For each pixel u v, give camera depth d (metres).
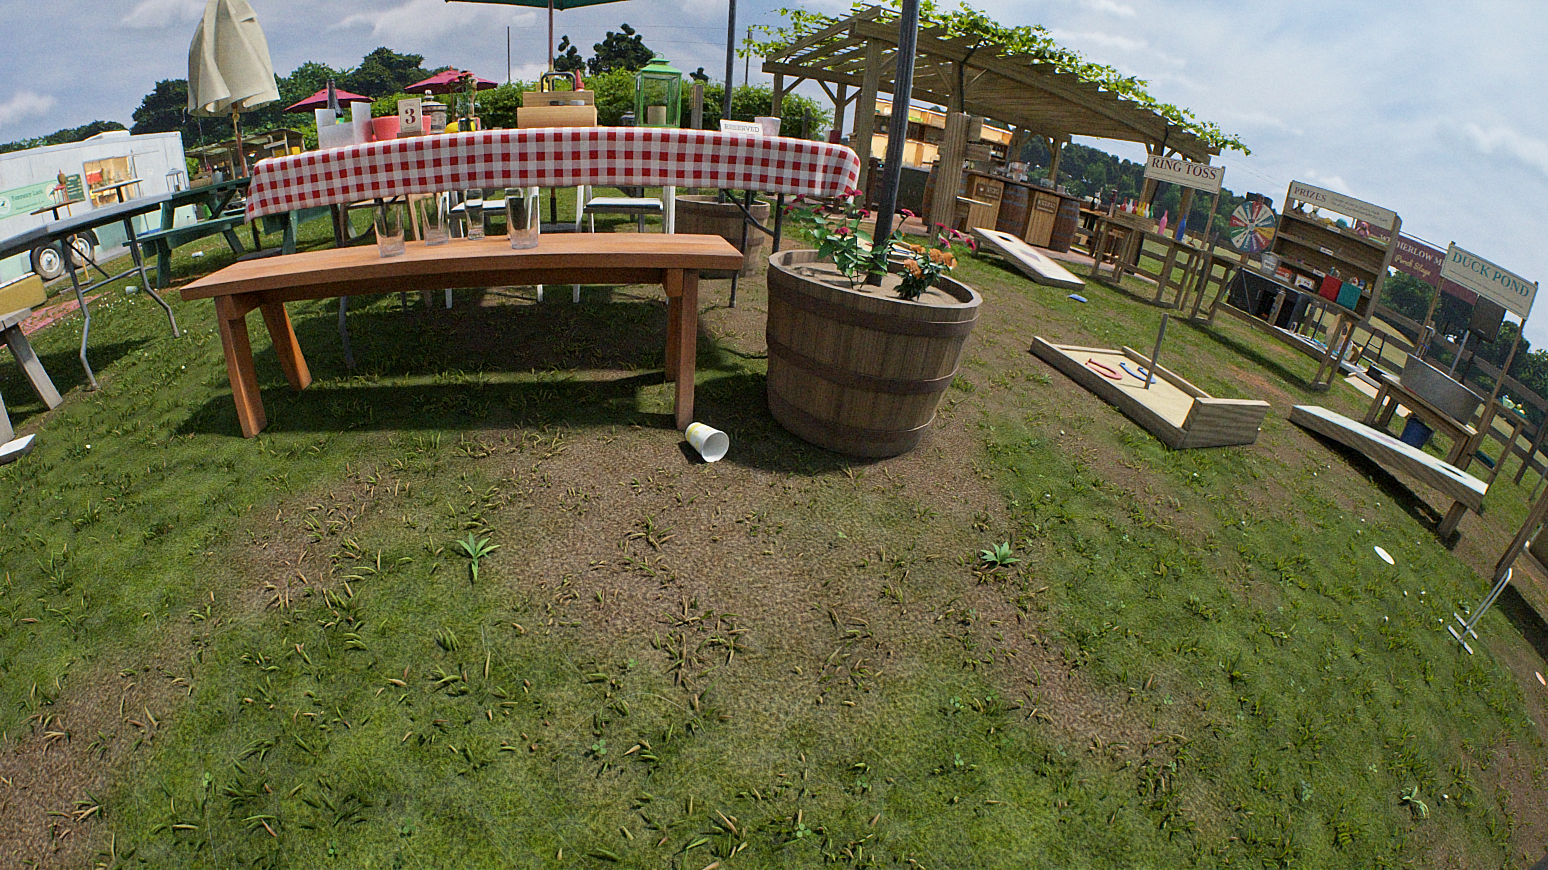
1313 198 2.149
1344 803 0.291
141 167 6.931
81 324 2.451
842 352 1.093
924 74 6.492
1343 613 0.614
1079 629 0.738
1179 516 1.005
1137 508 1.042
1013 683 0.662
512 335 1.897
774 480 1.140
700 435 1.188
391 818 0.492
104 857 0.332
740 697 0.678
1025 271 3.897
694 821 0.523
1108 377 1.789
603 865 0.474
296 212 3.366
